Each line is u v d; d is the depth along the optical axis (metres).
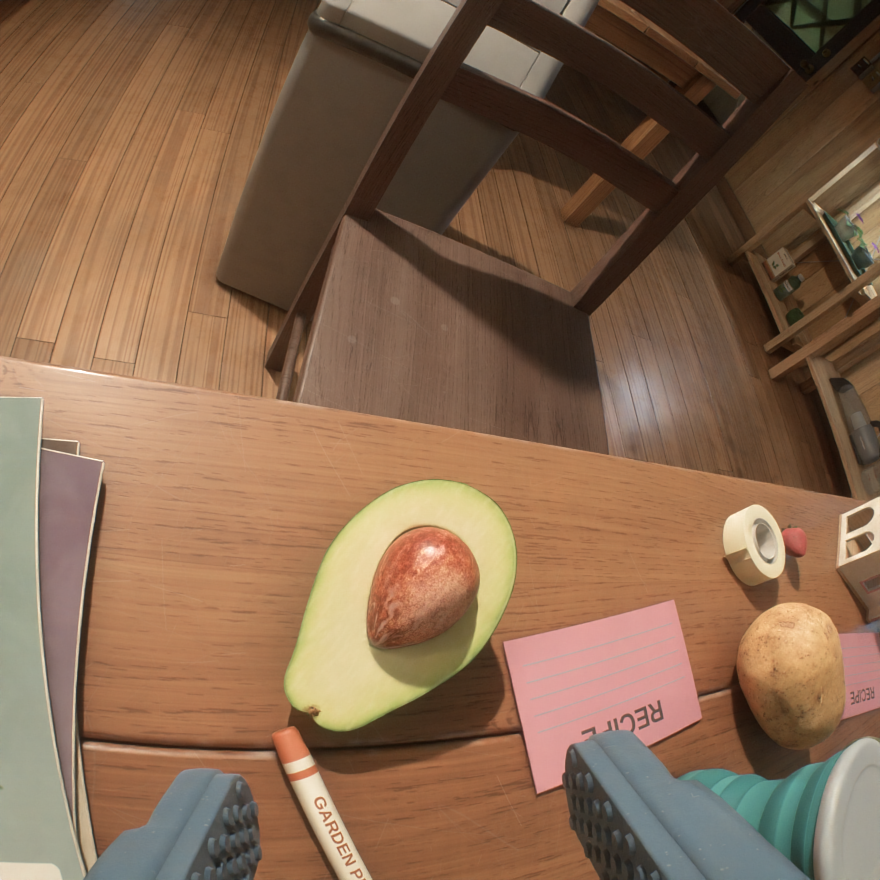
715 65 0.573
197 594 0.219
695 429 1.732
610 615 0.310
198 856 0.056
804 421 2.195
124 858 0.050
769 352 2.260
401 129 0.657
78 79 1.205
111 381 0.236
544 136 0.683
